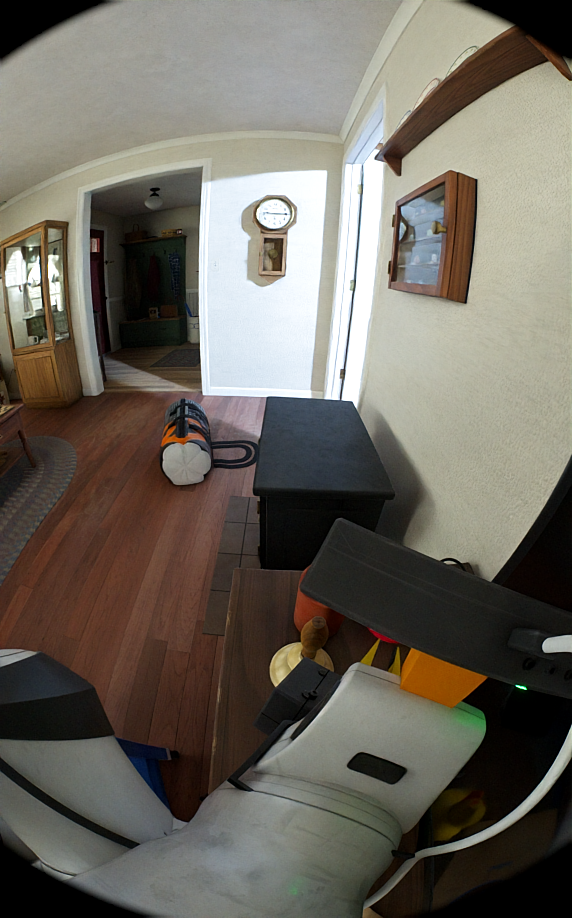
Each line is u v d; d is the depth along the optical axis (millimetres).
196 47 345
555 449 302
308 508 710
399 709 71
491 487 452
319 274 2093
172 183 2410
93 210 2679
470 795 78
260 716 135
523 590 127
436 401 673
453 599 79
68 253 1838
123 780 58
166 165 1510
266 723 132
